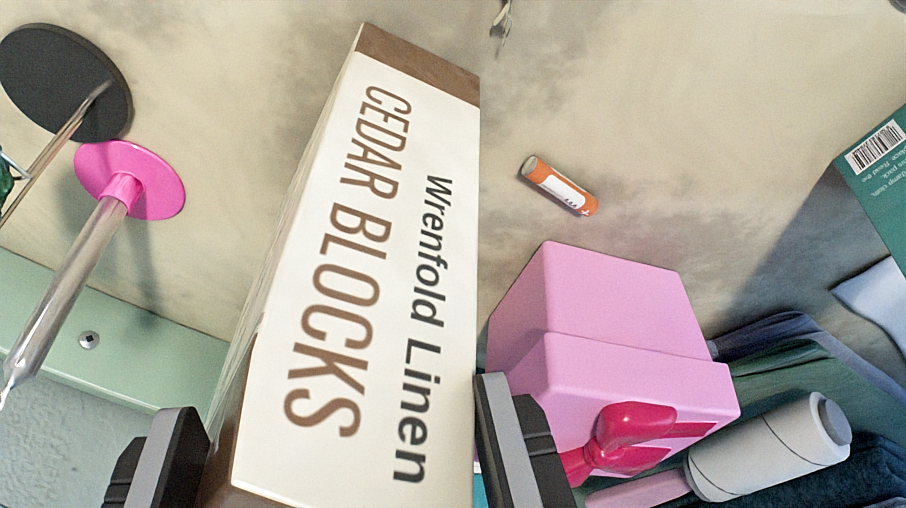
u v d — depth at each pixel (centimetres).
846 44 20.0
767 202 26.4
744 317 34.0
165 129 23.1
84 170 24.5
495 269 30.2
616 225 27.6
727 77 21.2
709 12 19.2
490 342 31.6
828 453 30.0
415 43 20.2
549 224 27.5
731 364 33.4
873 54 20.3
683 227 27.7
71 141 23.5
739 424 35.6
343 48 20.3
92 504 26.7
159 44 20.1
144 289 32.0
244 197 26.1
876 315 33.6
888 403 37.1
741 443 34.0
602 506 42.2
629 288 27.7
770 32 19.8
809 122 22.8
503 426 10.4
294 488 8.9
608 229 27.8
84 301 31.0
